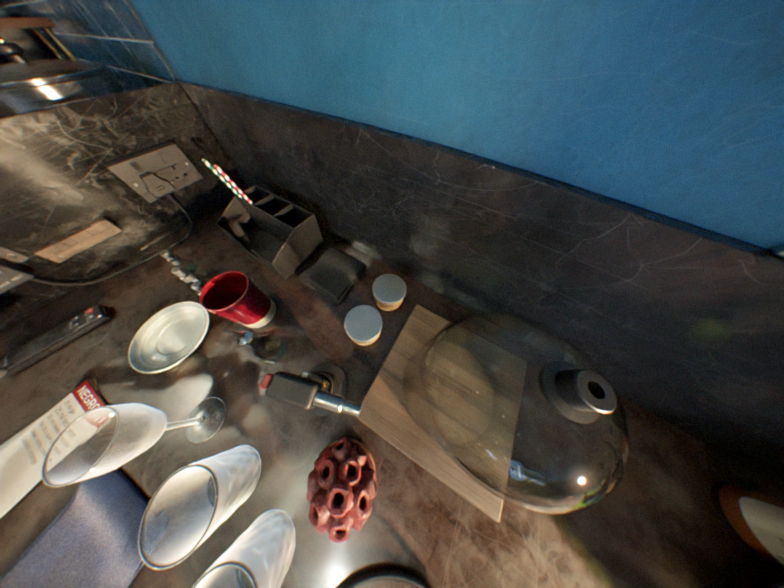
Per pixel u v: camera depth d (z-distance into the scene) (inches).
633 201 6.09
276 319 15.08
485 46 5.54
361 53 7.45
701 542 8.78
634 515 9.31
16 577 7.74
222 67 12.18
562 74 5.12
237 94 12.89
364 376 12.95
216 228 20.84
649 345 8.73
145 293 16.14
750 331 6.19
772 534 7.87
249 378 12.70
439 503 9.59
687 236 5.55
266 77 10.85
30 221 12.85
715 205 5.14
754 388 7.32
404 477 10.14
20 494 9.16
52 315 14.83
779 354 6.14
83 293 16.03
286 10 7.74
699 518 9.23
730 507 9.01
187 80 15.44
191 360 13.22
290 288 16.68
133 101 13.98
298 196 18.20
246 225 19.84
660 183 5.47
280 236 18.56
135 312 15.14
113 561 8.02
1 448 10.18
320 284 16.21
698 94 4.17
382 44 6.88
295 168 15.09
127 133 14.51
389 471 10.27
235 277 12.93
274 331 14.54
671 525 9.10
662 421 11.58
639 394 11.28
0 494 9.12
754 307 5.73
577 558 8.54
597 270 7.79
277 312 15.41
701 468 10.32
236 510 9.28
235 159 20.14
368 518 9.26
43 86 12.61
